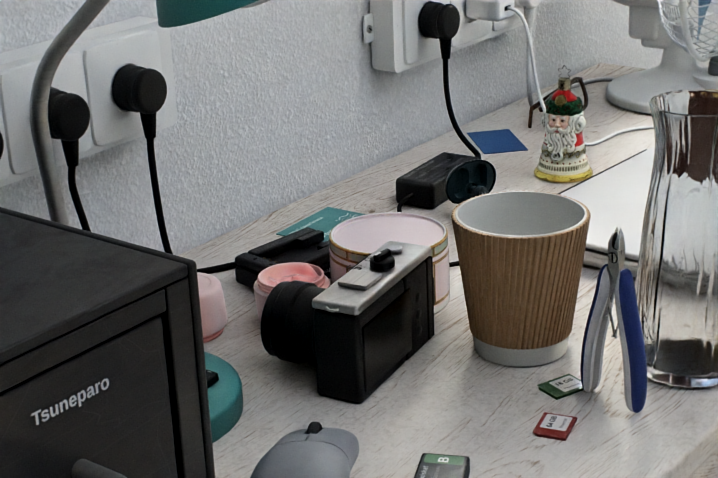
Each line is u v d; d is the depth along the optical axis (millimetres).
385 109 1539
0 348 626
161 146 1275
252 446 969
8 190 1145
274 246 1243
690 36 1601
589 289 1194
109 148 1224
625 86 1706
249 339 1130
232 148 1352
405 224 1194
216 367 1036
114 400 690
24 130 1099
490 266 1027
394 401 1021
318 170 1465
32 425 650
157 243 1294
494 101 1716
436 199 1390
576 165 1450
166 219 1298
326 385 1025
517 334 1048
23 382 643
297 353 1052
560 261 1024
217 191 1346
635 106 1666
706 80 1660
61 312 661
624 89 1699
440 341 1111
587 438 959
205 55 1298
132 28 1175
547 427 971
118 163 1236
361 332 1000
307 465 867
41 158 949
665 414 986
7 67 1080
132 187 1255
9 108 1084
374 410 1010
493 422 986
